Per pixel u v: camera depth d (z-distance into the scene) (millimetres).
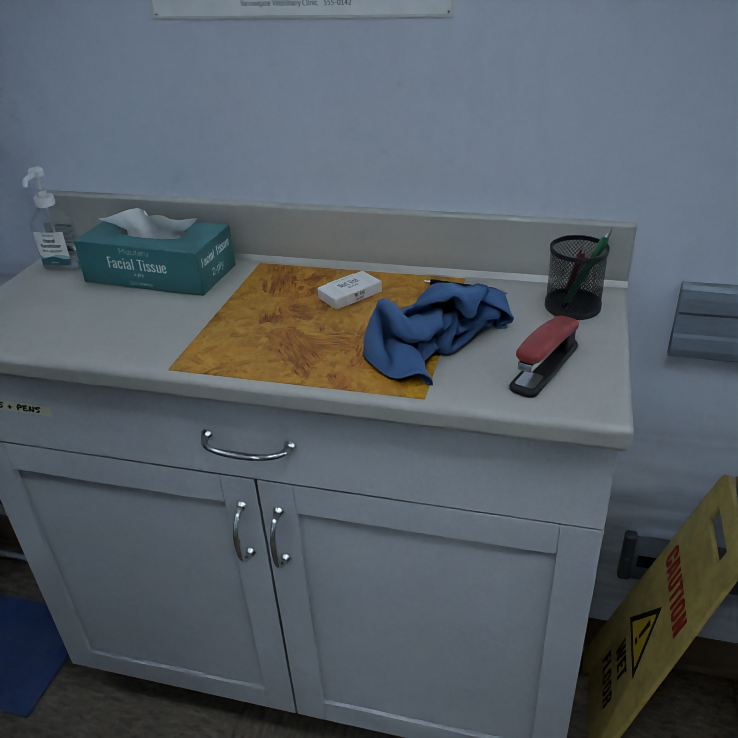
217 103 1171
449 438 961
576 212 1123
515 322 1070
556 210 1129
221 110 1176
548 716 1236
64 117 1254
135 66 1172
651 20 960
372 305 1130
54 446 1172
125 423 1101
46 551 1342
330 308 1128
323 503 1089
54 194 1324
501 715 1281
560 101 1042
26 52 1206
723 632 1527
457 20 1018
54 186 1336
